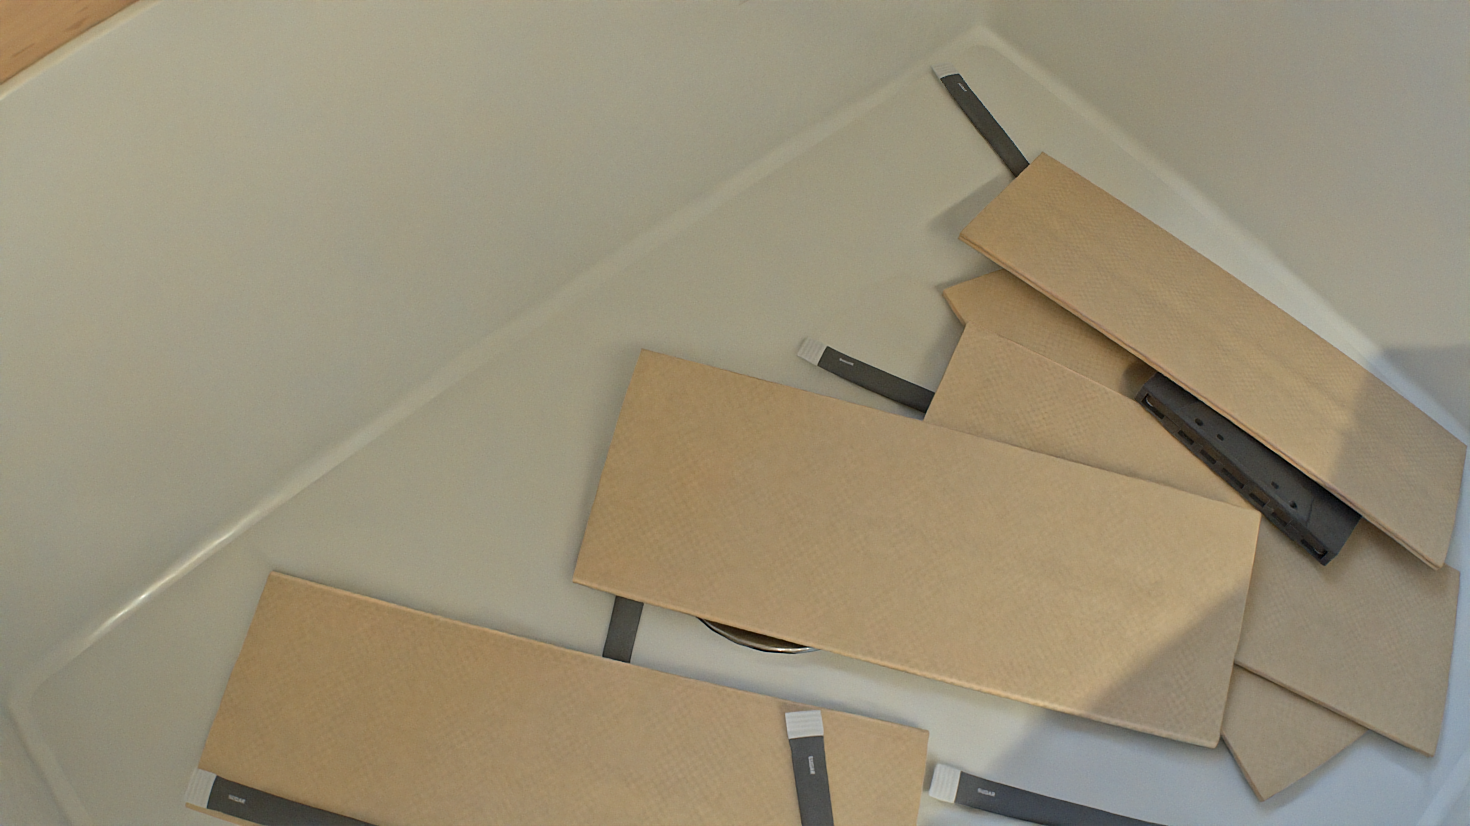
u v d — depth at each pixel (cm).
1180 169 51.8
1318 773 39.6
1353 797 39.2
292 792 35.7
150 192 28.1
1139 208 51.3
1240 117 47.2
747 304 47.3
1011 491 40.8
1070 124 53.5
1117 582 40.1
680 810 36.6
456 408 44.2
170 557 40.0
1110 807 38.7
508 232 41.3
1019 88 54.3
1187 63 47.7
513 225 41.2
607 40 37.3
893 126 52.5
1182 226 51.1
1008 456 41.1
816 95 49.8
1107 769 39.3
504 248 41.8
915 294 48.1
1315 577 42.0
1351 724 39.9
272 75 28.4
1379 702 39.7
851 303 47.7
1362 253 46.1
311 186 32.5
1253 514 40.7
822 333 46.9
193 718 37.9
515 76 35.4
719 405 41.5
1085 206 49.5
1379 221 44.5
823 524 40.5
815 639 39.8
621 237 47.1
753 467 41.1
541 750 37.2
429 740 37.0
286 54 28.3
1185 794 39.0
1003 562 40.2
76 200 26.4
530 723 37.7
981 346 45.1
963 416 43.3
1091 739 39.8
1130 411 44.6
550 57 35.9
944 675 39.5
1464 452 45.9
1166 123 50.8
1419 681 40.4
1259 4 42.9
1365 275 46.7
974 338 45.2
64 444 32.0
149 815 36.2
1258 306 48.2
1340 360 47.4
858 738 38.4
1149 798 38.9
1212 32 45.6
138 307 30.6
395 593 40.6
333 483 42.4
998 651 39.6
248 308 34.2
